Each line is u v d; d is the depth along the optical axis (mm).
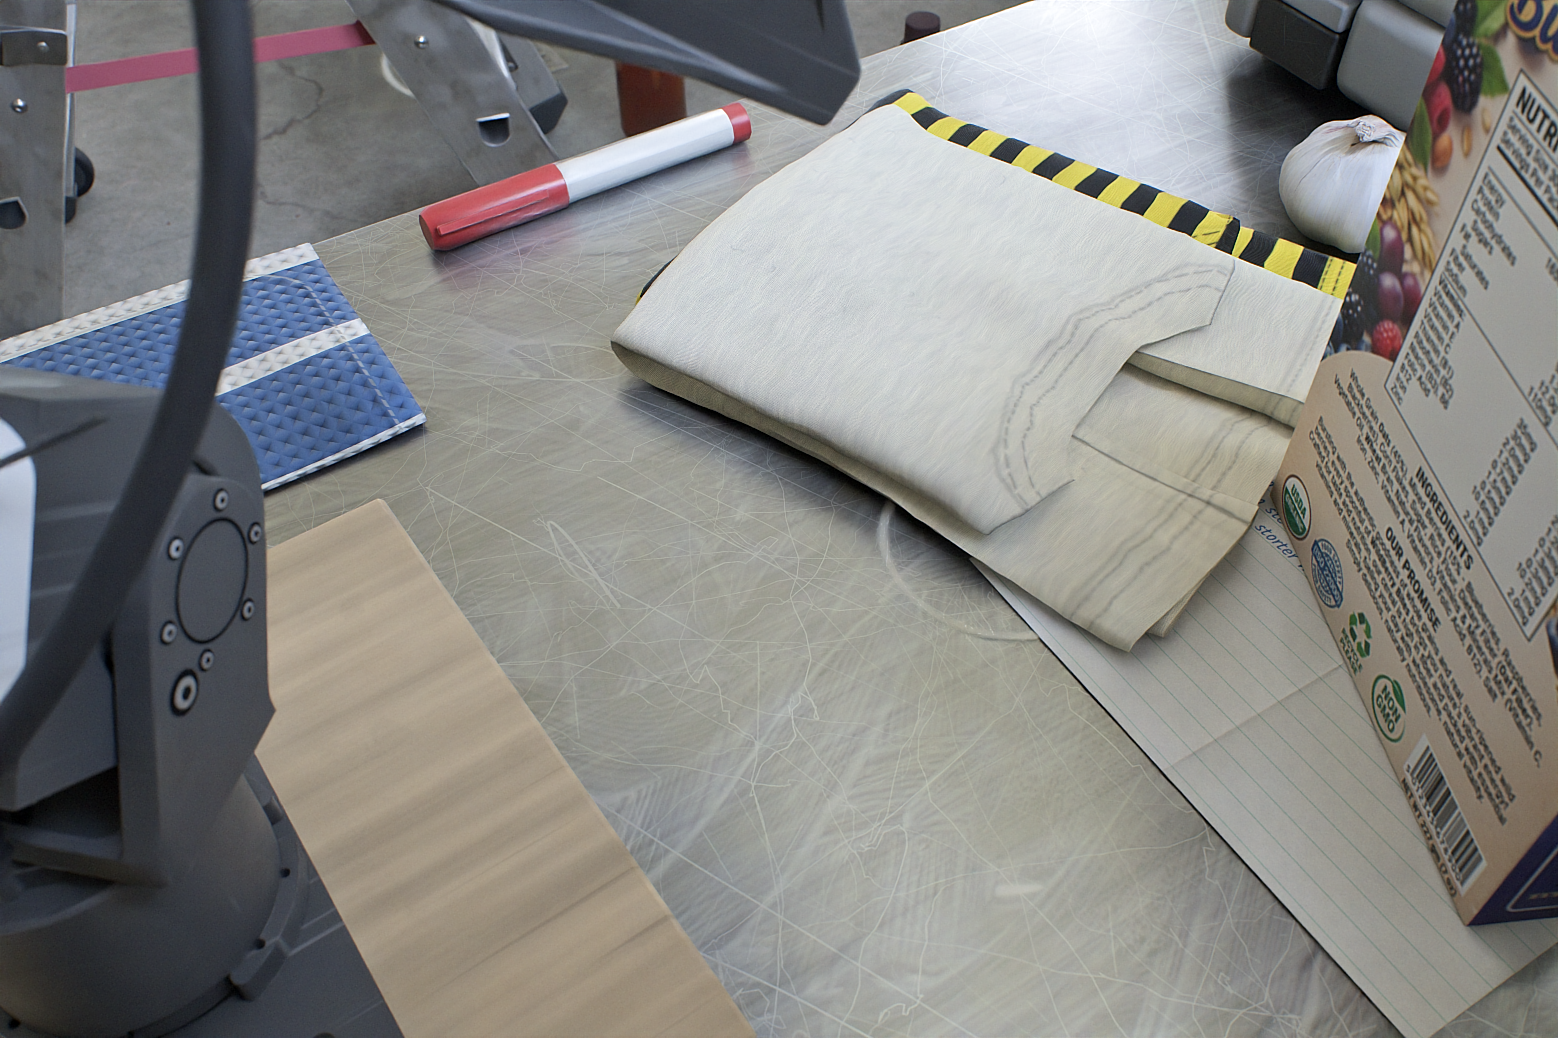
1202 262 466
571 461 438
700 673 384
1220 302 469
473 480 433
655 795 359
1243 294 468
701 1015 303
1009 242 477
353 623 375
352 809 338
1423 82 519
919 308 448
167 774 234
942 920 335
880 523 419
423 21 1387
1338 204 481
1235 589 400
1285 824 350
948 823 352
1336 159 477
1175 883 341
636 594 402
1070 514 400
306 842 332
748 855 347
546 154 1536
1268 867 343
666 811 355
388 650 369
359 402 446
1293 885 339
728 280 451
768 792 359
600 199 529
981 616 396
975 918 335
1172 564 389
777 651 388
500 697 359
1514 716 303
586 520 421
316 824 335
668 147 531
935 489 401
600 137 1971
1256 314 465
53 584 210
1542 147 278
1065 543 396
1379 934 331
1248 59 590
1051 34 605
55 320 1508
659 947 314
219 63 144
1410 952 328
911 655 387
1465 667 321
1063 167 516
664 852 348
